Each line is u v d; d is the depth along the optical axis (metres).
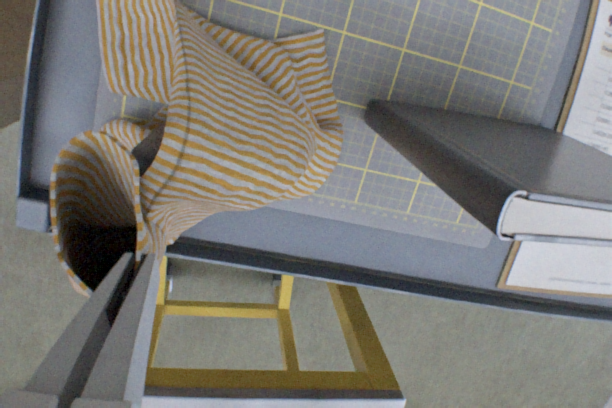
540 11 0.377
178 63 0.259
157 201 0.244
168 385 0.456
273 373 0.493
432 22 0.368
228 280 1.421
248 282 1.433
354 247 0.435
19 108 0.480
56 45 0.337
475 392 1.744
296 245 0.426
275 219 0.413
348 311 0.618
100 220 0.250
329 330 1.542
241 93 0.281
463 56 0.382
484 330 1.638
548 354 1.734
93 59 0.345
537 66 0.394
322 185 0.405
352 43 0.366
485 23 0.375
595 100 0.411
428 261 0.452
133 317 0.151
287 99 0.343
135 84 0.340
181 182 0.238
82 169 0.217
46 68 0.342
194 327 1.464
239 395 0.456
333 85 0.375
